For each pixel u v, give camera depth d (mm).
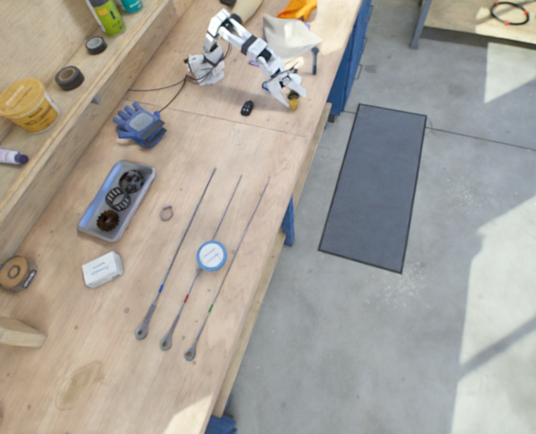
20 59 740
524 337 1401
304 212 1809
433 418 1313
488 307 1476
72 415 664
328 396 1397
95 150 994
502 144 1854
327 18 1149
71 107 754
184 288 762
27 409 679
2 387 705
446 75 2142
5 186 685
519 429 1252
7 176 697
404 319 1499
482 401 1316
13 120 698
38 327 760
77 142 963
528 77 2057
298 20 1124
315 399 1397
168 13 1187
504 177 1759
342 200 1809
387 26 2432
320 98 978
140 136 932
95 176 947
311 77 1023
